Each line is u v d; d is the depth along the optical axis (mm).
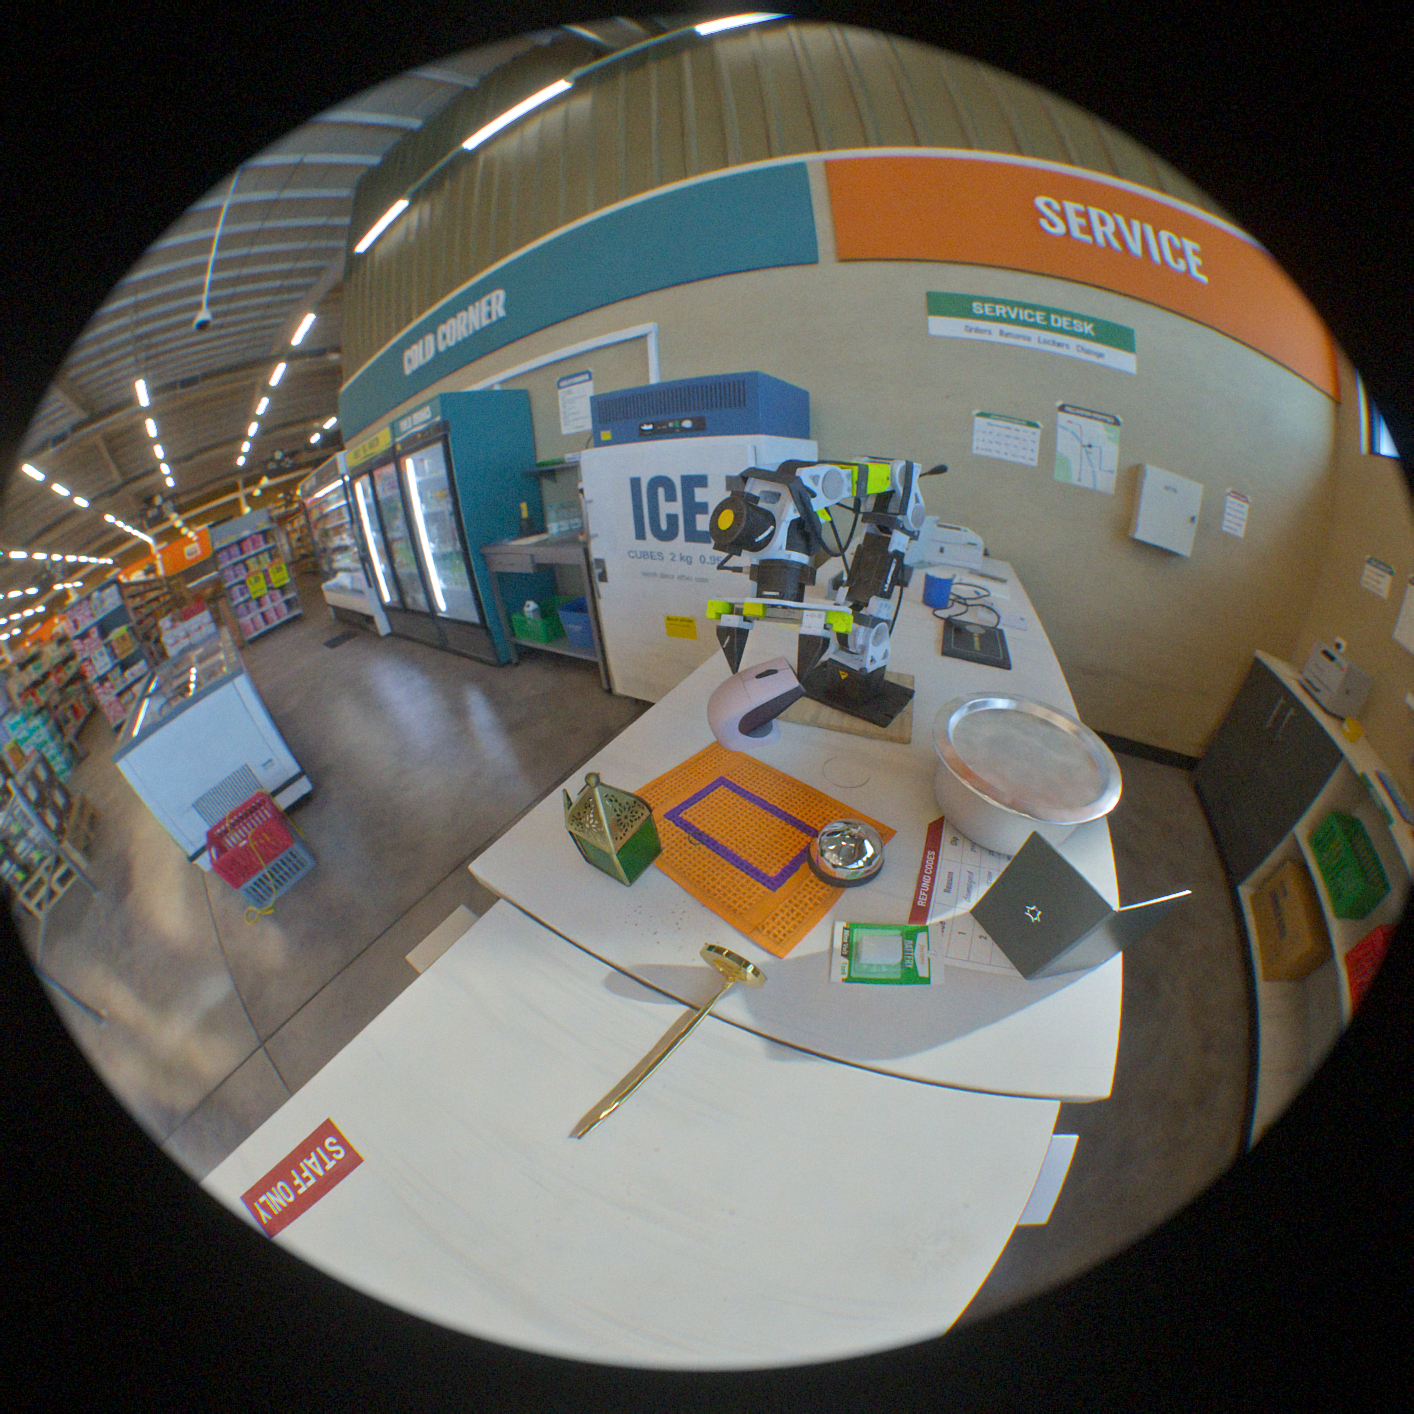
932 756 582
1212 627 1141
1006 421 1305
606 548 1762
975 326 1108
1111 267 541
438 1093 204
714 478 1377
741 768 584
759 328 1544
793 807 518
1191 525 980
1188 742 1428
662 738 654
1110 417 1023
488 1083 225
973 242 815
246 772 1297
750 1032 299
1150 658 1423
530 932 373
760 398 1241
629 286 1590
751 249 1250
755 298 1446
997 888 323
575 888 425
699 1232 116
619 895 419
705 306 1562
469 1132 177
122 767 669
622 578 1809
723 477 1361
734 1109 221
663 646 1904
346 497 2767
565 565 2981
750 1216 129
